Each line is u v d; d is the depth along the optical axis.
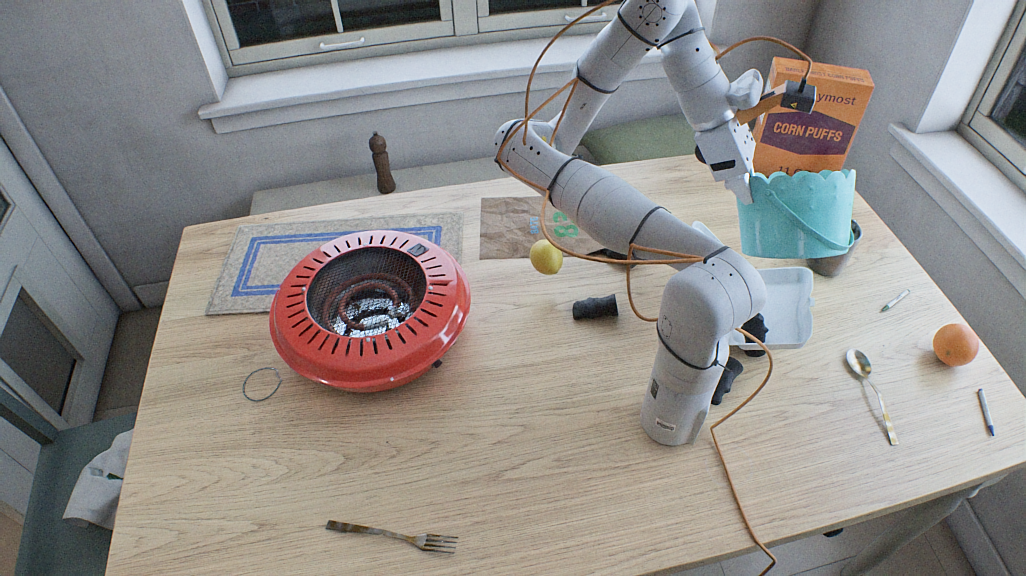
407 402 0.956
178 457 0.891
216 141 1.715
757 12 1.741
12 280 1.495
